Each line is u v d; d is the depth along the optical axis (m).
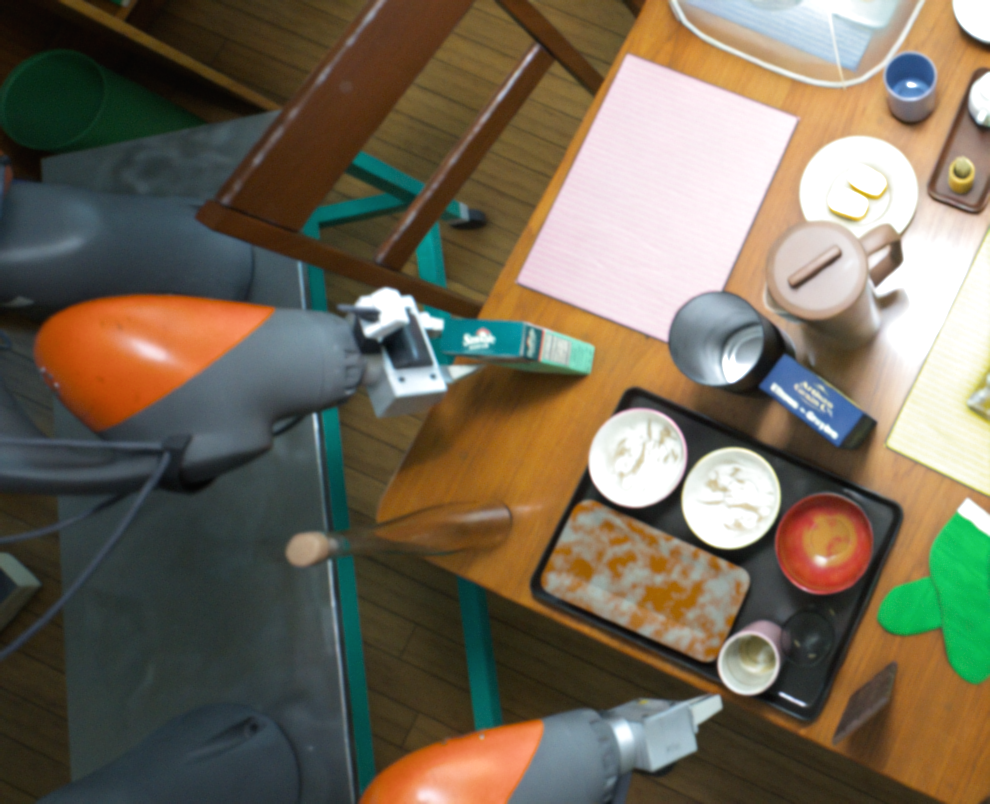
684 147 1.066
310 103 0.916
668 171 1.061
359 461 1.699
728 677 0.893
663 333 1.027
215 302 0.692
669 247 1.045
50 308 1.018
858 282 0.771
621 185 1.058
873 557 0.980
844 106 1.078
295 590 1.125
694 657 0.936
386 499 0.999
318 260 1.014
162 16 1.860
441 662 1.635
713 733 1.612
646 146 1.067
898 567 0.984
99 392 0.618
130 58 1.844
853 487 0.986
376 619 1.649
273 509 1.143
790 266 0.774
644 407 1.010
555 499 0.998
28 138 1.573
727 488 0.982
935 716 0.957
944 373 1.018
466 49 1.845
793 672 0.959
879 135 1.071
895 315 1.033
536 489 1.000
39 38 1.677
